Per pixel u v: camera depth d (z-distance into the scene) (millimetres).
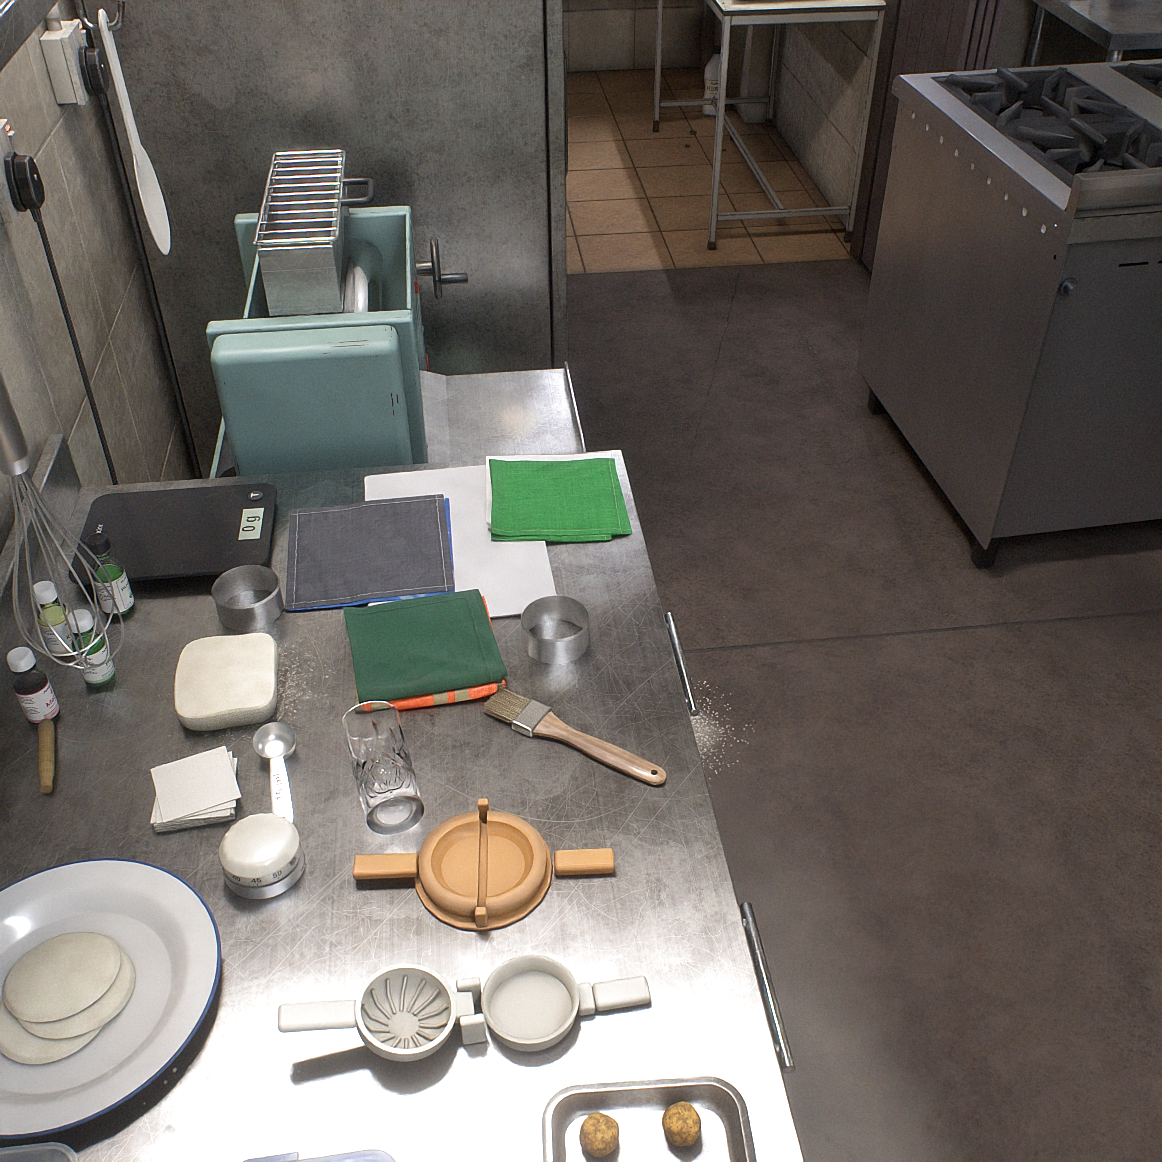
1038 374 2370
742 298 3753
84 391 1650
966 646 2522
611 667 1252
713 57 4910
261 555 1369
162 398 2079
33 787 1129
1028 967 1937
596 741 1160
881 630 2562
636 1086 884
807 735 2329
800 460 3059
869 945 1969
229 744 1170
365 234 1803
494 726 1188
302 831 1088
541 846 1054
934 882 2065
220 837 1083
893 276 2923
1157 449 2551
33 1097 889
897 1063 1812
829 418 3212
